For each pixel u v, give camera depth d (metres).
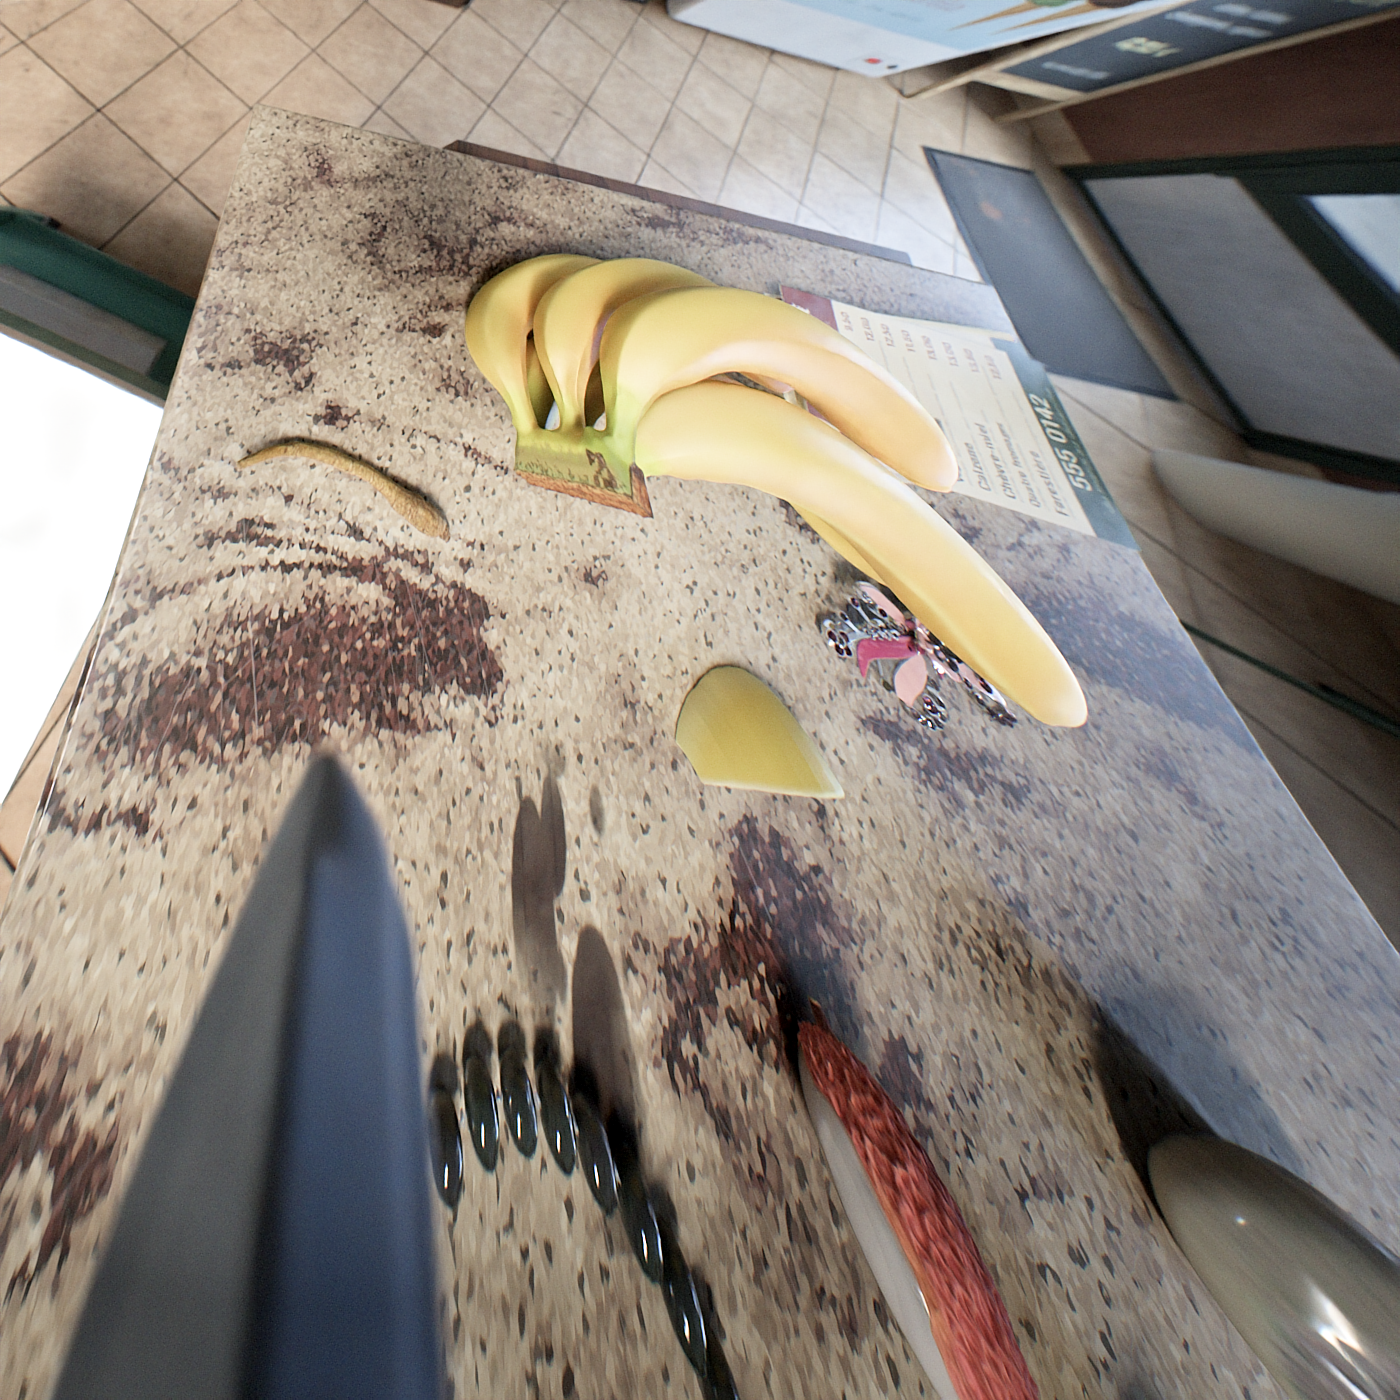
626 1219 0.166
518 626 0.209
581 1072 0.176
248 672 0.183
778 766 0.198
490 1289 0.161
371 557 0.204
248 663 0.184
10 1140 0.148
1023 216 1.783
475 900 0.180
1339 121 1.587
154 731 0.173
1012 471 0.287
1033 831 0.236
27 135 1.060
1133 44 1.625
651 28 1.725
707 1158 0.179
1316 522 1.327
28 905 0.158
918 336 0.308
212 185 1.119
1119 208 1.824
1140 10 1.382
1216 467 1.438
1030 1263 0.194
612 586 0.224
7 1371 0.143
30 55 1.128
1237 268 1.650
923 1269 0.165
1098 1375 0.191
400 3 1.476
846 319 0.300
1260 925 0.247
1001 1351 0.162
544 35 1.580
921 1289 0.165
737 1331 0.172
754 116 1.680
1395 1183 0.229
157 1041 0.157
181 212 1.079
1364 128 1.563
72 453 0.320
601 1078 0.177
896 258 0.386
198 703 0.178
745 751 0.201
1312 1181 0.222
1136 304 1.740
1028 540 0.287
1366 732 1.337
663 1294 0.166
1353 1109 0.233
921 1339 0.164
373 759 0.184
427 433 0.227
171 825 0.168
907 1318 0.166
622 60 1.627
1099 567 0.291
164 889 0.164
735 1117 0.183
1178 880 0.244
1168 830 0.251
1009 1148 0.201
